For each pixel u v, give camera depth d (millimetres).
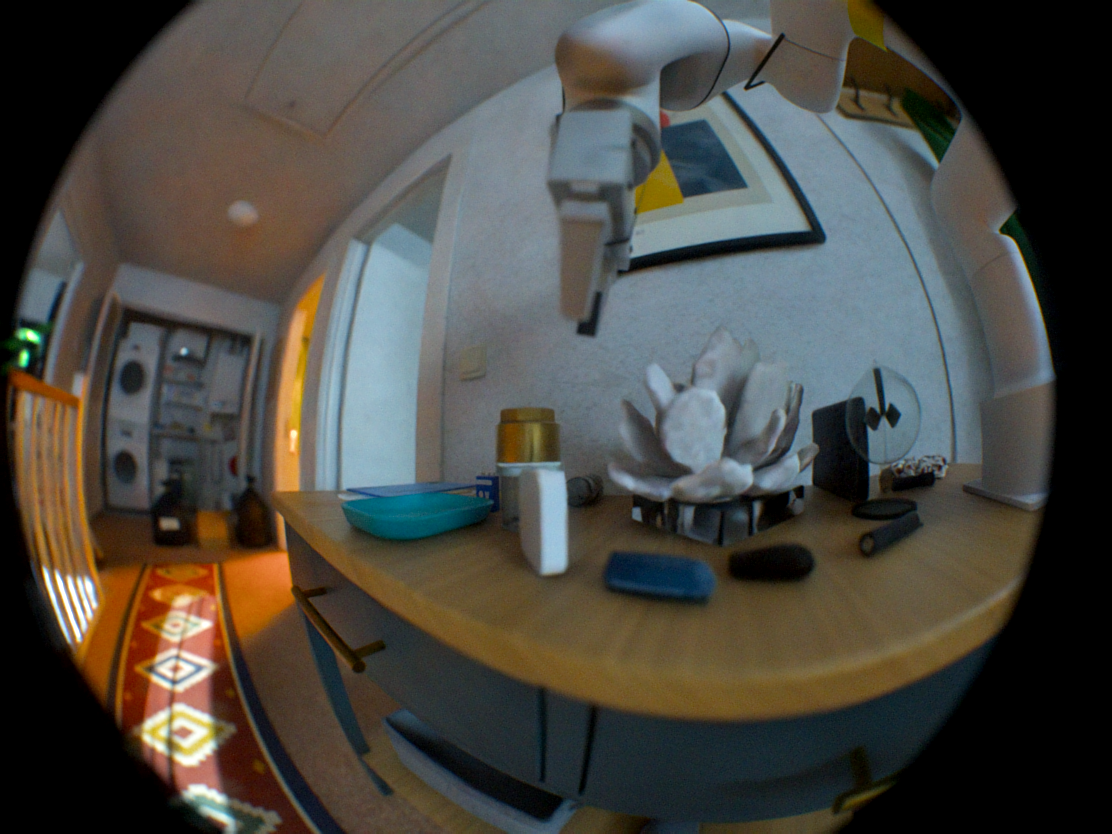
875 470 242
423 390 755
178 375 1851
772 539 156
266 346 2520
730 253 408
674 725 66
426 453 719
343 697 290
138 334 1191
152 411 1433
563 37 94
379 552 181
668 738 65
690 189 441
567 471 530
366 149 1131
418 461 733
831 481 223
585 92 131
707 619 89
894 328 230
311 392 1358
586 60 102
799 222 324
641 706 63
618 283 520
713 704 51
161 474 1456
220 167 758
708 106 409
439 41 593
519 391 608
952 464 107
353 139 1034
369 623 182
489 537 242
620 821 131
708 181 420
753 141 358
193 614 524
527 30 581
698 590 100
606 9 78
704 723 60
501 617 110
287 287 2328
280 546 1681
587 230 134
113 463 826
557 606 120
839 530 127
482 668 120
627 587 122
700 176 429
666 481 244
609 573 131
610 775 69
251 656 526
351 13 309
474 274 734
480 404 660
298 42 329
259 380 2433
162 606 407
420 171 1053
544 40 634
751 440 205
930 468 114
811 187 306
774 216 351
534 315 613
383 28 447
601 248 143
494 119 856
